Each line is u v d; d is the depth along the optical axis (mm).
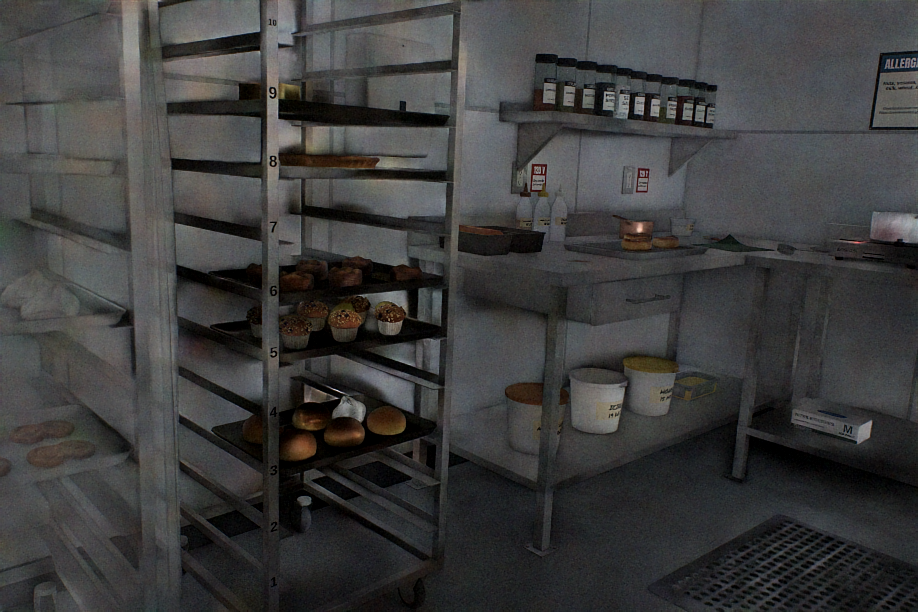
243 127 2184
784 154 3419
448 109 2684
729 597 2154
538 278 2224
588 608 2087
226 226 1663
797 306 3363
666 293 2565
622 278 2358
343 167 1681
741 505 2773
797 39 3331
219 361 2257
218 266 2204
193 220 1773
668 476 3000
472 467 2998
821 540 2517
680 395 3270
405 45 2375
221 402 2285
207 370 2237
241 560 1775
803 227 3389
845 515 2733
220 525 2348
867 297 3224
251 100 1534
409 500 2687
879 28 3093
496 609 2062
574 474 2424
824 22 3244
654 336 3842
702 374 3440
